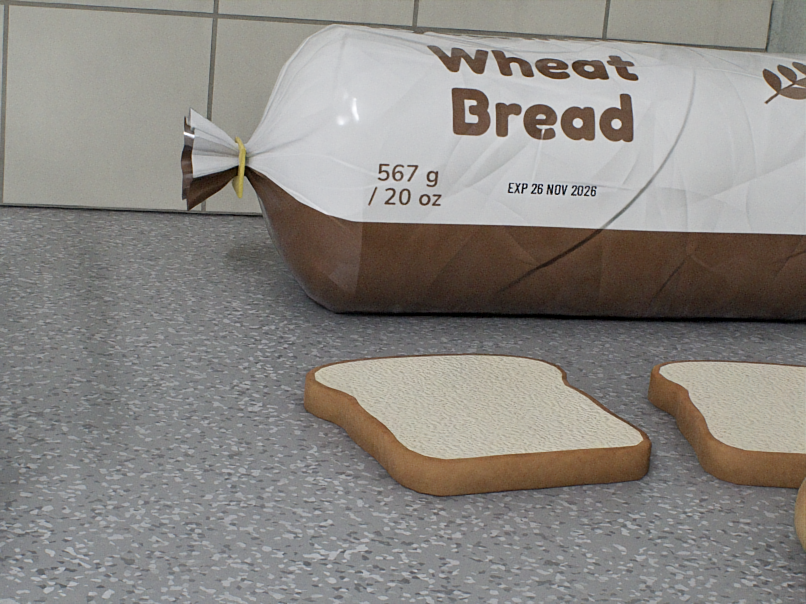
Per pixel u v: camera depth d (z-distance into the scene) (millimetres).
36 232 924
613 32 1010
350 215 799
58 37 950
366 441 661
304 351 773
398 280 816
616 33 1011
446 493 627
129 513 589
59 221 950
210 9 961
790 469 664
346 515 604
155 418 677
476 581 563
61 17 947
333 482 631
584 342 823
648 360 805
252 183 838
